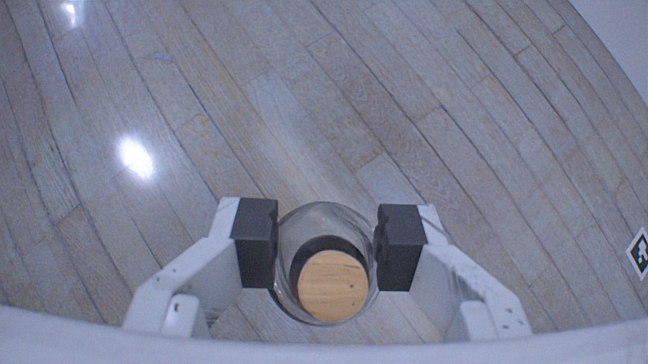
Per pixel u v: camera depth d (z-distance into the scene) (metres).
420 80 0.526
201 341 0.052
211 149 0.476
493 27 0.562
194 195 0.462
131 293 0.428
